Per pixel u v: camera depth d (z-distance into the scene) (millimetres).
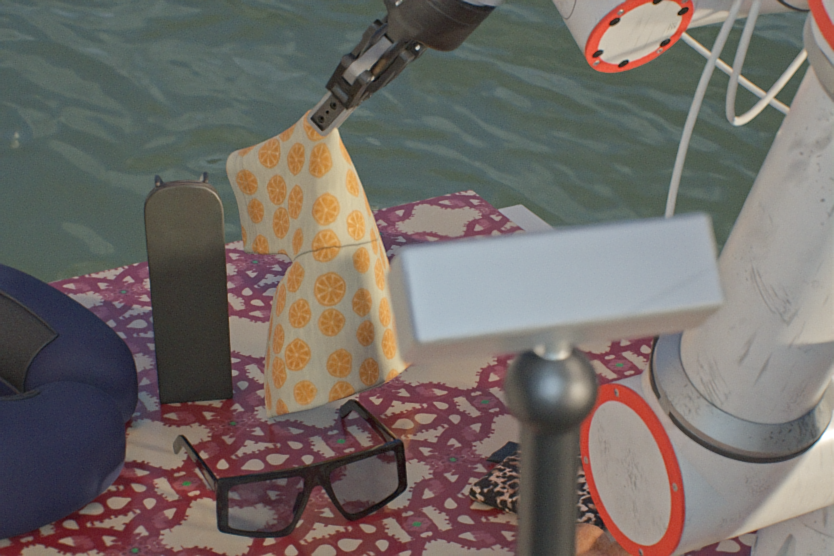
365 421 1555
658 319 530
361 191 1500
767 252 1042
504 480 1446
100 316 1720
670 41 1287
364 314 1507
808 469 1194
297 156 1486
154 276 1522
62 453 1396
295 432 1540
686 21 1274
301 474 1391
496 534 1410
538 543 565
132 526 1422
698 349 1125
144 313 1725
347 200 1481
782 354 1081
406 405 1577
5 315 1534
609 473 1226
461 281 518
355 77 1373
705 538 1184
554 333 526
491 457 1496
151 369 1633
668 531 1174
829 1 924
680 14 1262
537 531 563
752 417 1126
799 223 1014
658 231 532
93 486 1430
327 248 1483
